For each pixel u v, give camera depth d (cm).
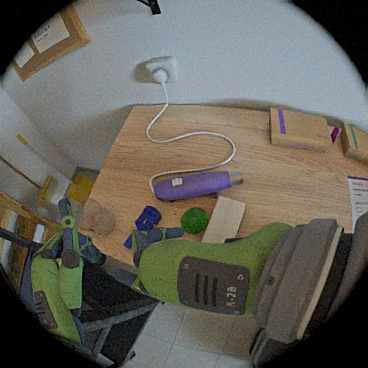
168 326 92.1
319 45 26.6
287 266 5.4
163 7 31.6
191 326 89.8
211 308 8.4
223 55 42.3
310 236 5.6
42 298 10.1
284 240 7.1
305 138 40.7
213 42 39.3
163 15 34.0
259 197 42.2
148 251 11.8
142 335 90.2
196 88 56.2
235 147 50.0
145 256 11.7
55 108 82.9
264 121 52.1
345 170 38.4
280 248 6.6
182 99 62.3
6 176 88.2
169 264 10.2
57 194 143.1
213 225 38.7
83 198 152.8
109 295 91.5
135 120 63.9
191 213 38.2
